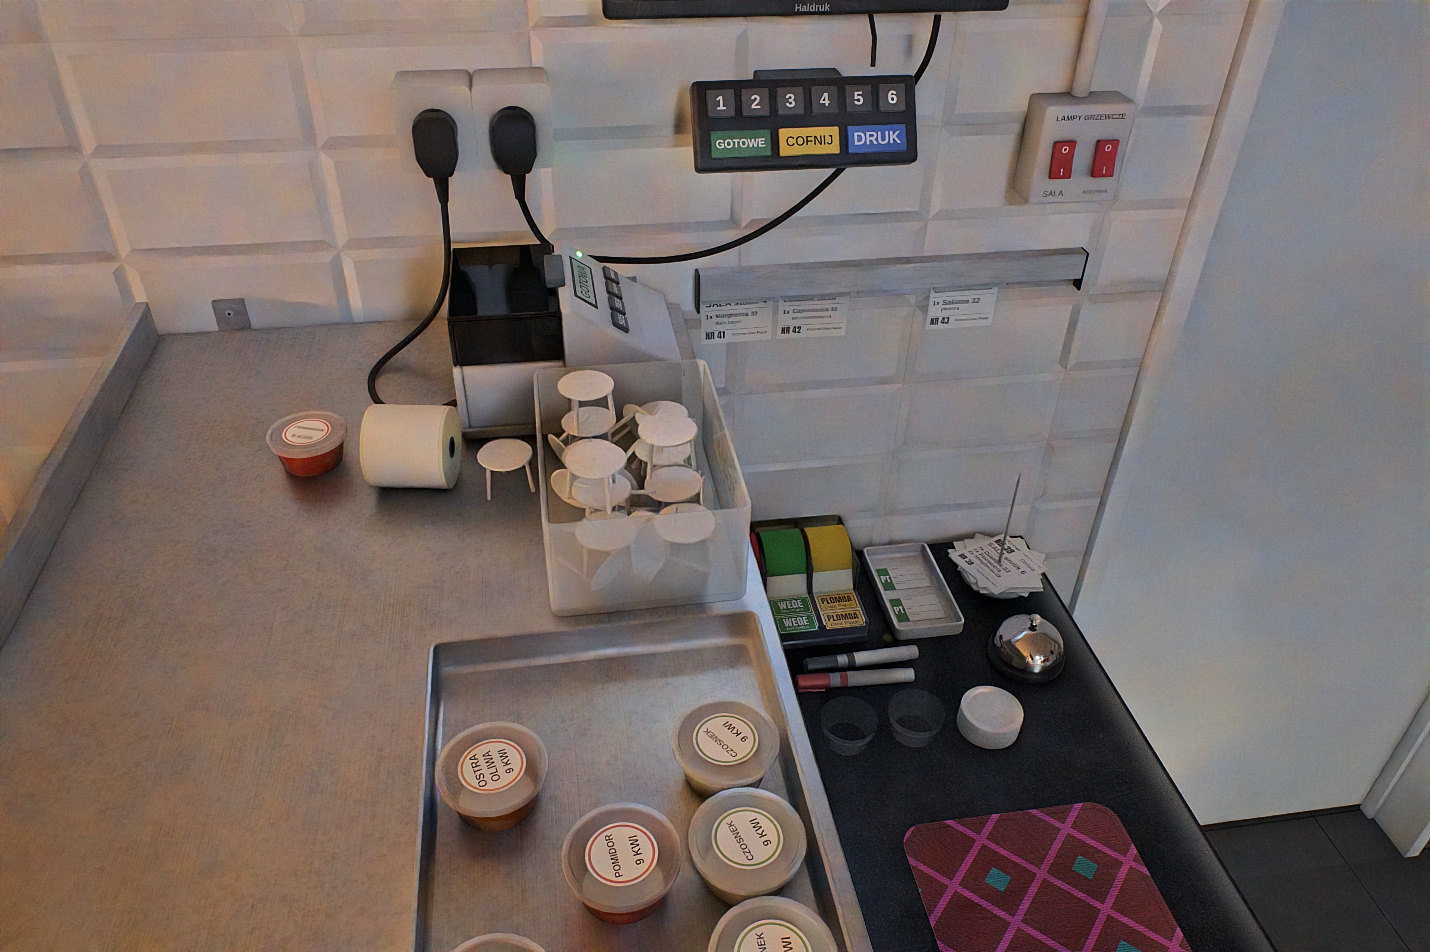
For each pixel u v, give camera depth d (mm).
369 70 954
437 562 793
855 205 1105
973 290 1184
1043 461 1353
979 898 991
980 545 1366
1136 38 1047
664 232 1090
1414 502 1668
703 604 762
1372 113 1256
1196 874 1017
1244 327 1413
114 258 1018
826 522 1357
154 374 999
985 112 1067
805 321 1174
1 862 589
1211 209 1158
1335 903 2010
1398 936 1958
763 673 696
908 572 1350
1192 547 1649
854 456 1301
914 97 993
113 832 605
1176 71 1073
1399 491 1647
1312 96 1231
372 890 578
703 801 623
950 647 1252
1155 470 1541
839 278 1133
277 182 1000
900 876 1010
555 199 1051
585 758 646
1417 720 2014
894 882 1005
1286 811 2153
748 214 1092
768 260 1127
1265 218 1318
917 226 1130
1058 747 1136
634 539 781
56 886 577
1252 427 1521
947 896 992
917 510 1369
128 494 853
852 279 1136
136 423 934
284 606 753
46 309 1037
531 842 599
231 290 1054
